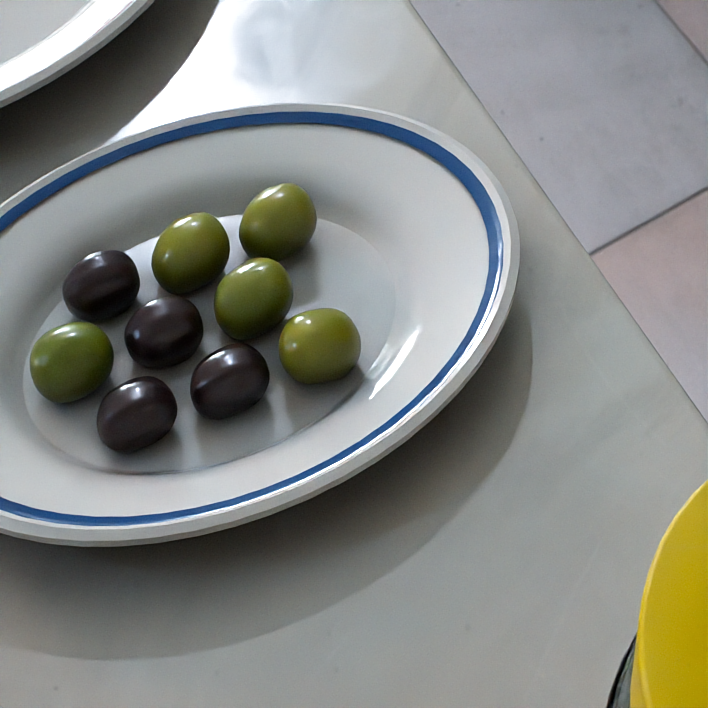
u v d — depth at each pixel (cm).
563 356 47.7
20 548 44.9
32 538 43.2
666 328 150.4
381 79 53.4
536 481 45.5
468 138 52.0
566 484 45.5
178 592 44.1
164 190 49.6
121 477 44.7
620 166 160.4
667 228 156.3
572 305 48.6
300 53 54.0
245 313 46.6
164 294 48.5
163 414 45.1
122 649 43.2
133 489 44.2
